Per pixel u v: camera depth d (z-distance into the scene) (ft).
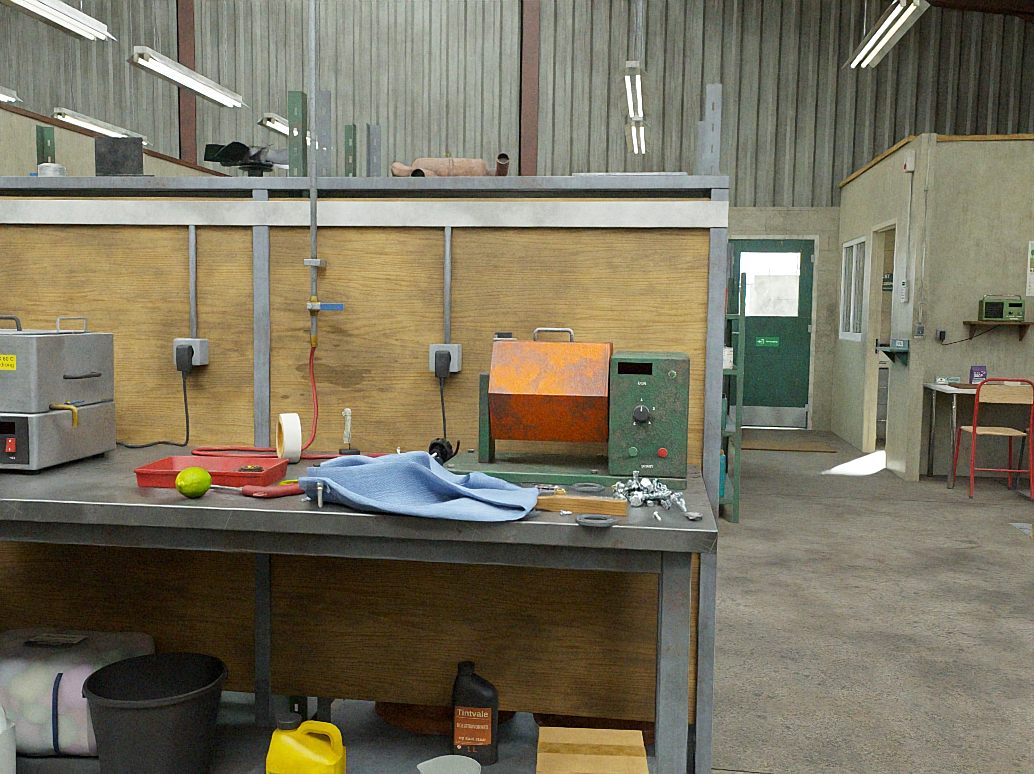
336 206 7.873
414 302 7.885
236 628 8.315
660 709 5.511
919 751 9.295
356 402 8.017
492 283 7.784
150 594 8.402
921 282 23.876
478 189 7.728
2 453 6.622
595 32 34.766
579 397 6.580
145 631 8.434
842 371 32.696
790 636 12.479
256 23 36.377
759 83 34.074
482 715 7.218
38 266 8.320
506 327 7.794
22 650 7.513
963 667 11.524
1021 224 24.603
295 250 7.993
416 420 7.957
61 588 8.515
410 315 7.898
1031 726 9.928
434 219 7.768
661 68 34.442
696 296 7.566
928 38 33.242
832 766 8.945
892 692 10.714
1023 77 32.923
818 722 9.889
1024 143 24.455
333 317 7.990
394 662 8.139
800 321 34.418
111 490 6.156
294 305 8.029
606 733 6.796
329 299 7.984
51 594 8.532
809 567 15.874
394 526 5.531
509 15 35.146
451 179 7.728
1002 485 23.924
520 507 5.567
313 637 8.223
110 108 37.444
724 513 20.000
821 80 33.818
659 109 34.556
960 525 19.279
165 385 8.241
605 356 6.678
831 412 34.501
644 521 5.471
